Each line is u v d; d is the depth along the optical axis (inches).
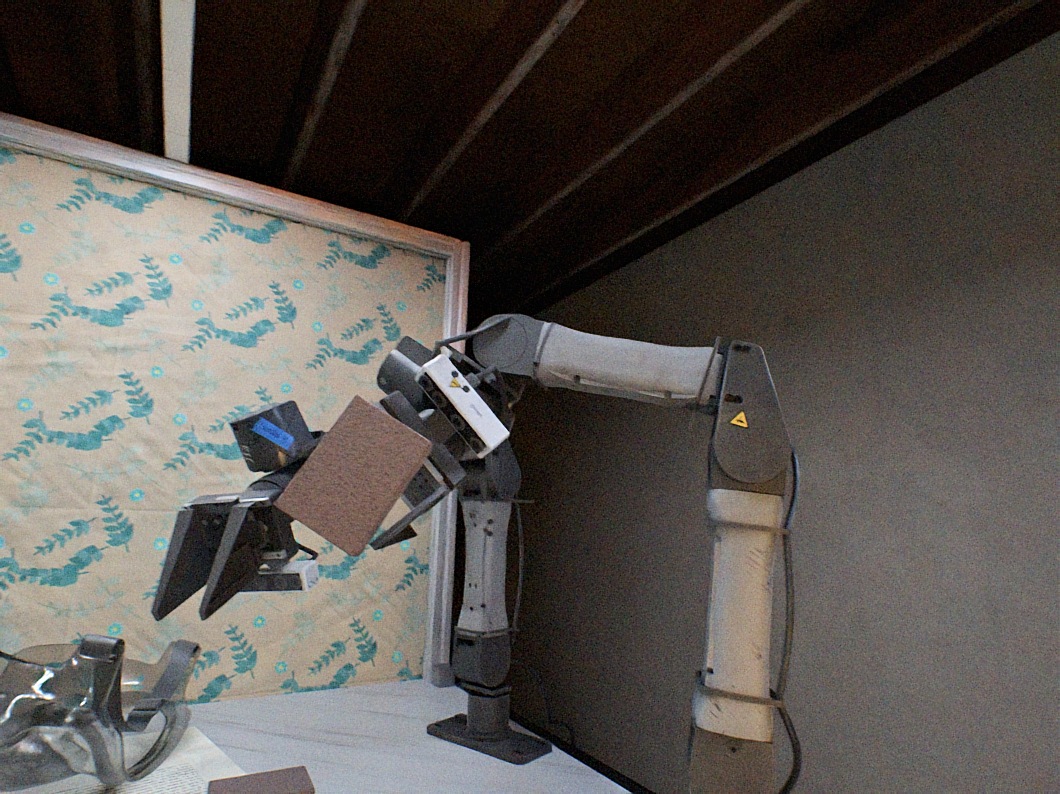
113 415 39.62
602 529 97.88
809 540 66.42
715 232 84.88
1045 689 47.49
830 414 66.25
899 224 62.43
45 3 63.42
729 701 18.60
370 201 101.16
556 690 102.85
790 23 63.55
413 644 47.03
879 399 61.81
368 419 17.84
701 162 80.18
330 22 58.78
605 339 22.22
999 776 49.26
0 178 38.71
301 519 16.93
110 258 41.06
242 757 30.71
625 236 92.56
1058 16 56.75
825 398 67.02
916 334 59.51
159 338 41.74
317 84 61.46
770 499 19.54
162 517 40.03
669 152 85.91
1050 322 50.33
